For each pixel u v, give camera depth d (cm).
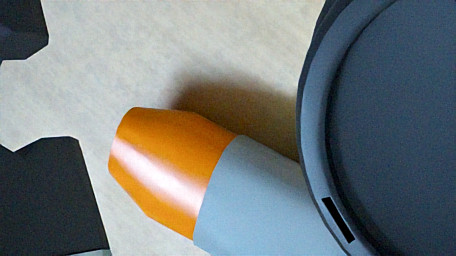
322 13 17.4
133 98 31.9
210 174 29.0
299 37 28.8
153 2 30.5
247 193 28.6
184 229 30.0
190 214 29.6
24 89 33.6
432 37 15.9
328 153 16.9
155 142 29.5
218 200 29.0
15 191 8.6
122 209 33.4
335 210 18.0
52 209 8.8
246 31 29.5
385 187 16.9
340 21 16.2
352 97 16.6
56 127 33.5
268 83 29.7
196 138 29.1
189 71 30.7
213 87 30.5
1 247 8.3
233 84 30.2
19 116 34.1
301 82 16.8
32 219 8.6
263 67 29.6
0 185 8.5
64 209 8.9
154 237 33.2
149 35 30.9
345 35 16.2
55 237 8.7
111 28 31.4
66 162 9.1
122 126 30.1
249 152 28.9
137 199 30.5
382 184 16.9
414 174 16.6
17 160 8.7
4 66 33.7
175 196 29.6
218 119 30.8
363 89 16.5
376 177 16.9
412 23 15.9
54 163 9.0
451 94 16.0
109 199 33.5
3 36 9.2
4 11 9.1
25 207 8.6
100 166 33.2
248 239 28.9
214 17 29.8
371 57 16.3
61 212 8.9
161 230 32.9
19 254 8.4
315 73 16.6
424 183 16.6
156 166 29.5
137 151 29.8
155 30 30.8
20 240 8.5
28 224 8.6
